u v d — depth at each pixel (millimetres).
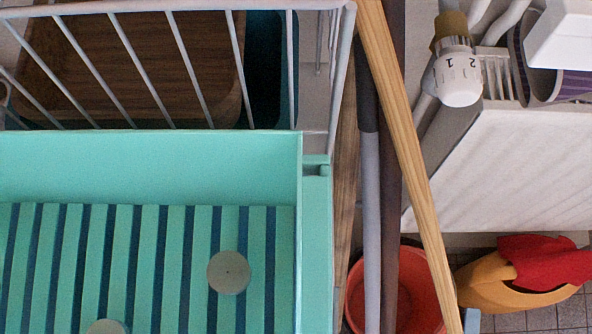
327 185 390
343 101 595
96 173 379
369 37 403
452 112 723
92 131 307
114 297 437
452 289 672
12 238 535
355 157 661
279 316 434
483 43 637
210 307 620
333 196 670
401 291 1504
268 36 569
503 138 674
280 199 445
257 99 701
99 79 306
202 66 494
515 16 546
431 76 594
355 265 1258
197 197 441
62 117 408
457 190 938
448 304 688
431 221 564
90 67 292
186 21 510
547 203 1009
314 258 373
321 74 723
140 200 452
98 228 456
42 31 451
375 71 428
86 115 356
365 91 495
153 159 350
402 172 519
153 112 409
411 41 674
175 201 454
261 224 459
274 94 674
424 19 626
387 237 630
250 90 681
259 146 326
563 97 537
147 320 432
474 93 479
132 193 431
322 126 699
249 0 236
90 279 442
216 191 423
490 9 600
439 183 897
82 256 637
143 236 454
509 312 1440
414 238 1447
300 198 295
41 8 235
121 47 501
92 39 504
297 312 275
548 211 1092
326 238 378
